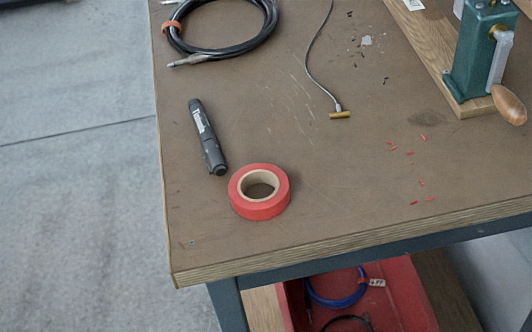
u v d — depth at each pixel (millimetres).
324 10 815
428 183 579
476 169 586
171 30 783
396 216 554
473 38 579
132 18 2522
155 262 1615
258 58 751
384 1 810
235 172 614
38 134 2042
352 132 639
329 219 559
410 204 563
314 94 690
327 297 1228
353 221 555
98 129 2031
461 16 610
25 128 2072
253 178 592
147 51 2336
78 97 2169
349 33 771
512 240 1005
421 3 779
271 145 637
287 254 550
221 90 712
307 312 1208
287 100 687
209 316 1483
